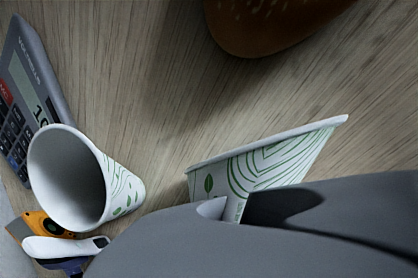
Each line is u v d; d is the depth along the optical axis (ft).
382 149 0.302
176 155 0.445
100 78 0.403
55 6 0.353
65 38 0.381
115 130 0.466
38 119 0.492
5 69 0.439
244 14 0.229
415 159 0.295
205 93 0.347
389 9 0.224
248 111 0.339
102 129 0.479
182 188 0.496
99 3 0.326
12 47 0.397
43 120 0.487
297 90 0.298
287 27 0.228
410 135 0.281
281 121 0.330
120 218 0.679
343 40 0.251
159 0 0.295
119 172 0.342
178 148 0.432
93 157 0.384
